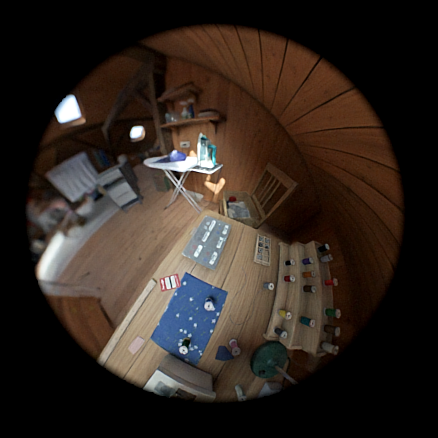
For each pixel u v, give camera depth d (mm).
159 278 234
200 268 278
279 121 408
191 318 162
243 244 351
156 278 232
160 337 102
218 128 680
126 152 3148
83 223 888
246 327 145
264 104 351
